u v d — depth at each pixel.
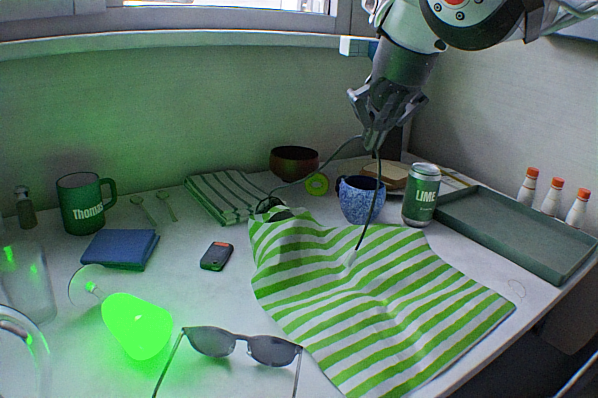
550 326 0.926
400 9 0.399
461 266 0.648
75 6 0.618
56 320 0.466
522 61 0.877
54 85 0.671
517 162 0.954
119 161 0.805
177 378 0.408
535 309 0.538
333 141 1.102
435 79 1.129
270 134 0.983
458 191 0.897
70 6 0.612
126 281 0.561
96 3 0.636
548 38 0.800
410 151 1.278
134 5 0.717
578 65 0.753
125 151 0.804
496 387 0.727
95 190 0.655
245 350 0.457
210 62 0.826
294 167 0.891
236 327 0.493
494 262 0.662
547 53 0.813
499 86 0.952
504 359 0.794
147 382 0.398
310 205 0.839
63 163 0.739
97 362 0.414
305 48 0.935
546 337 0.939
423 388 0.410
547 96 0.841
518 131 0.933
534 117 0.885
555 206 0.808
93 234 0.674
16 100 0.640
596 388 0.807
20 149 0.679
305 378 0.423
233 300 0.543
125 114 0.773
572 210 0.769
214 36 0.716
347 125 1.106
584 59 0.736
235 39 0.741
